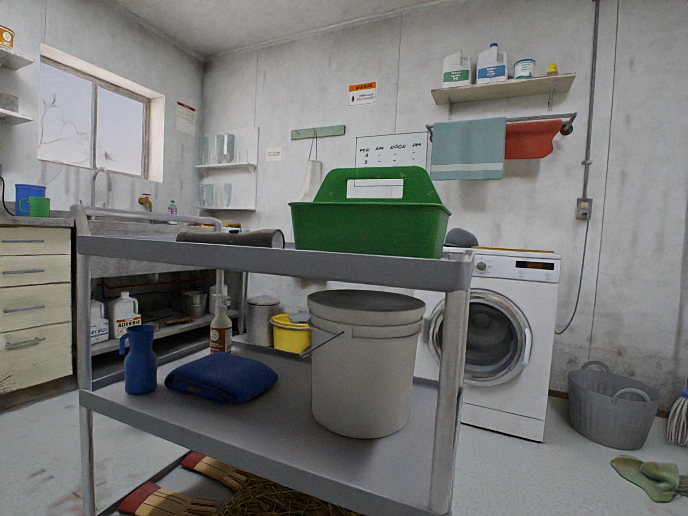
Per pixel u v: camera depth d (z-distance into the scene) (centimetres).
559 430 159.1
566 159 188.2
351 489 48.7
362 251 60.4
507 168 201.4
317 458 57.8
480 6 203.6
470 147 187.0
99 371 198.7
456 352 42.8
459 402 80.0
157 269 208.7
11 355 146.6
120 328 200.3
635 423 140.3
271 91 271.6
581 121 184.3
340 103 246.2
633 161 175.1
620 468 130.7
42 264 155.4
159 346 248.0
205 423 66.5
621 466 132.0
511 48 197.5
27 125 190.9
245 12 235.3
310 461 56.9
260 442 61.5
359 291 83.1
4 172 183.3
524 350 143.7
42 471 114.8
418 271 43.8
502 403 152.5
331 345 64.1
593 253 184.5
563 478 125.1
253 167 279.1
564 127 187.9
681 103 165.3
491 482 122.1
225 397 75.4
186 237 68.3
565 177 188.8
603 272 182.9
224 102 293.1
